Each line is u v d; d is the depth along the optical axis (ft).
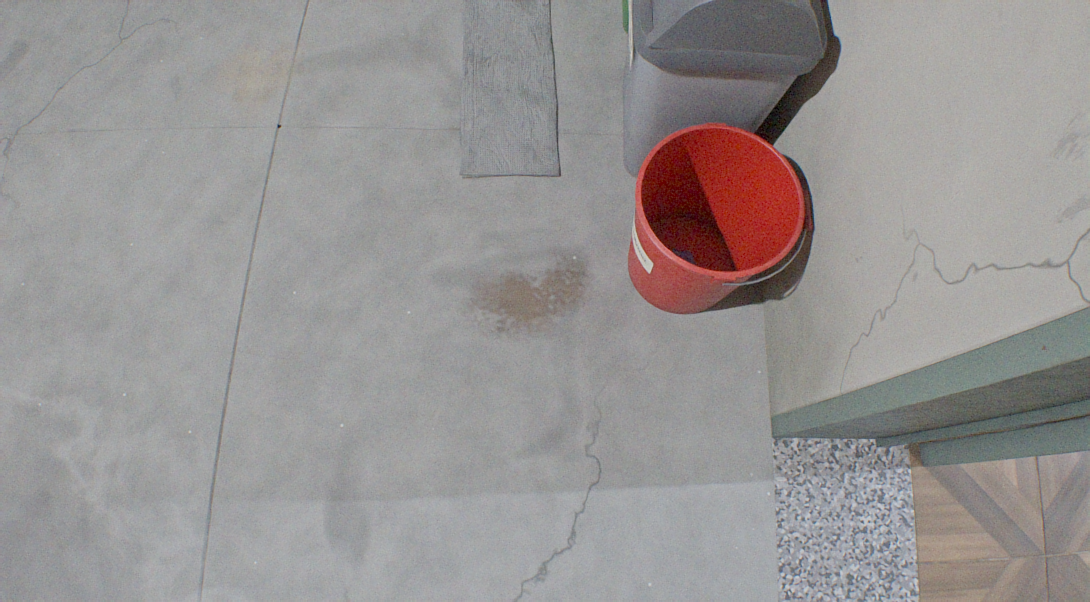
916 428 2.722
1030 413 2.121
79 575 3.048
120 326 3.466
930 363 1.901
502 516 3.176
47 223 3.666
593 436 3.297
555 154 3.780
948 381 1.787
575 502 3.197
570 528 3.159
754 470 3.247
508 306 3.510
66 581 3.036
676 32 2.378
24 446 3.248
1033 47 1.411
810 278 2.868
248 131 3.849
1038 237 1.420
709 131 2.864
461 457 3.262
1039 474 3.226
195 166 3.776
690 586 3.076
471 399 3.353
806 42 2.380
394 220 3.665
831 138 2.666
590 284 3.550
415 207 3.690
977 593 3.044
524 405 3.344
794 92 3.106
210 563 3.088
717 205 3.419
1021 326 1.480
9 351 3.415
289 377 3.384
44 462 3.225
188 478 3.216
